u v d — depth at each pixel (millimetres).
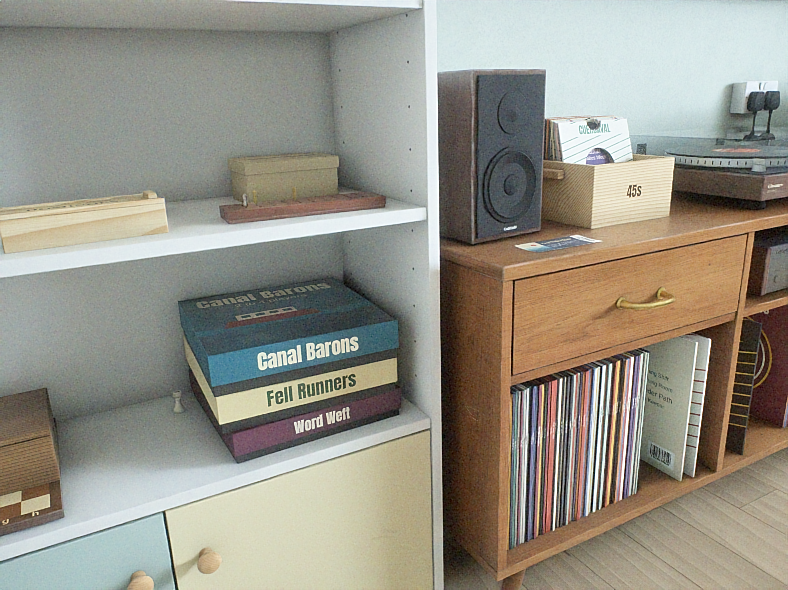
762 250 1294
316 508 1016
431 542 1158
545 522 1195
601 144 1265
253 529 969
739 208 1318
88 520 845
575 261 1002
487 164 1034
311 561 1037
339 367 1002
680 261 1136
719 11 1706
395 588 1143
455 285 1064
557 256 984
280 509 983
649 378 1368
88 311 1095
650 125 1686
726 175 1313
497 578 1110
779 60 1877
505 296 958
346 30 1113
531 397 1092
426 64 914
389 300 1147
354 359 1010
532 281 976
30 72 970
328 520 1033
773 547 1389
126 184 1074
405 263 1070
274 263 1237
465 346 1070
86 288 1084
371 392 1050
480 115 1002
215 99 1109
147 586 873
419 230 1010
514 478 1118
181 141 1099
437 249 1002
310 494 1003
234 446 953
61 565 840
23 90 972
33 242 767
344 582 1082
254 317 1058
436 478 1122
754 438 1498
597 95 1572
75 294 1078
